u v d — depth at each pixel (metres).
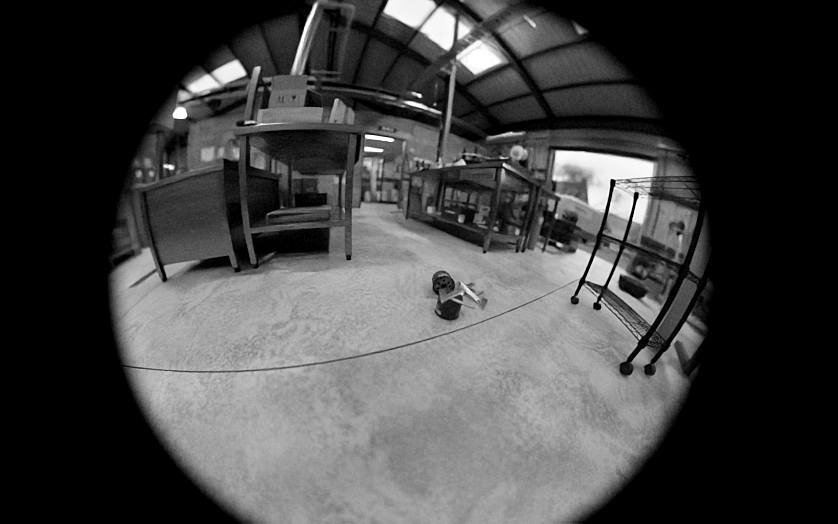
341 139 0.816
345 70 4.058
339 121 0.728
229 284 0.621
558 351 0.483
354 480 0.170
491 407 0.325
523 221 1.664
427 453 0.232
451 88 2.191
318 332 0.494
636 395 0.227
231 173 0.606
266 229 0.750
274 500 0.090
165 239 0.419
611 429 0.180
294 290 0.681
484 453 0.226
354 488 0.156
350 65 3.738
